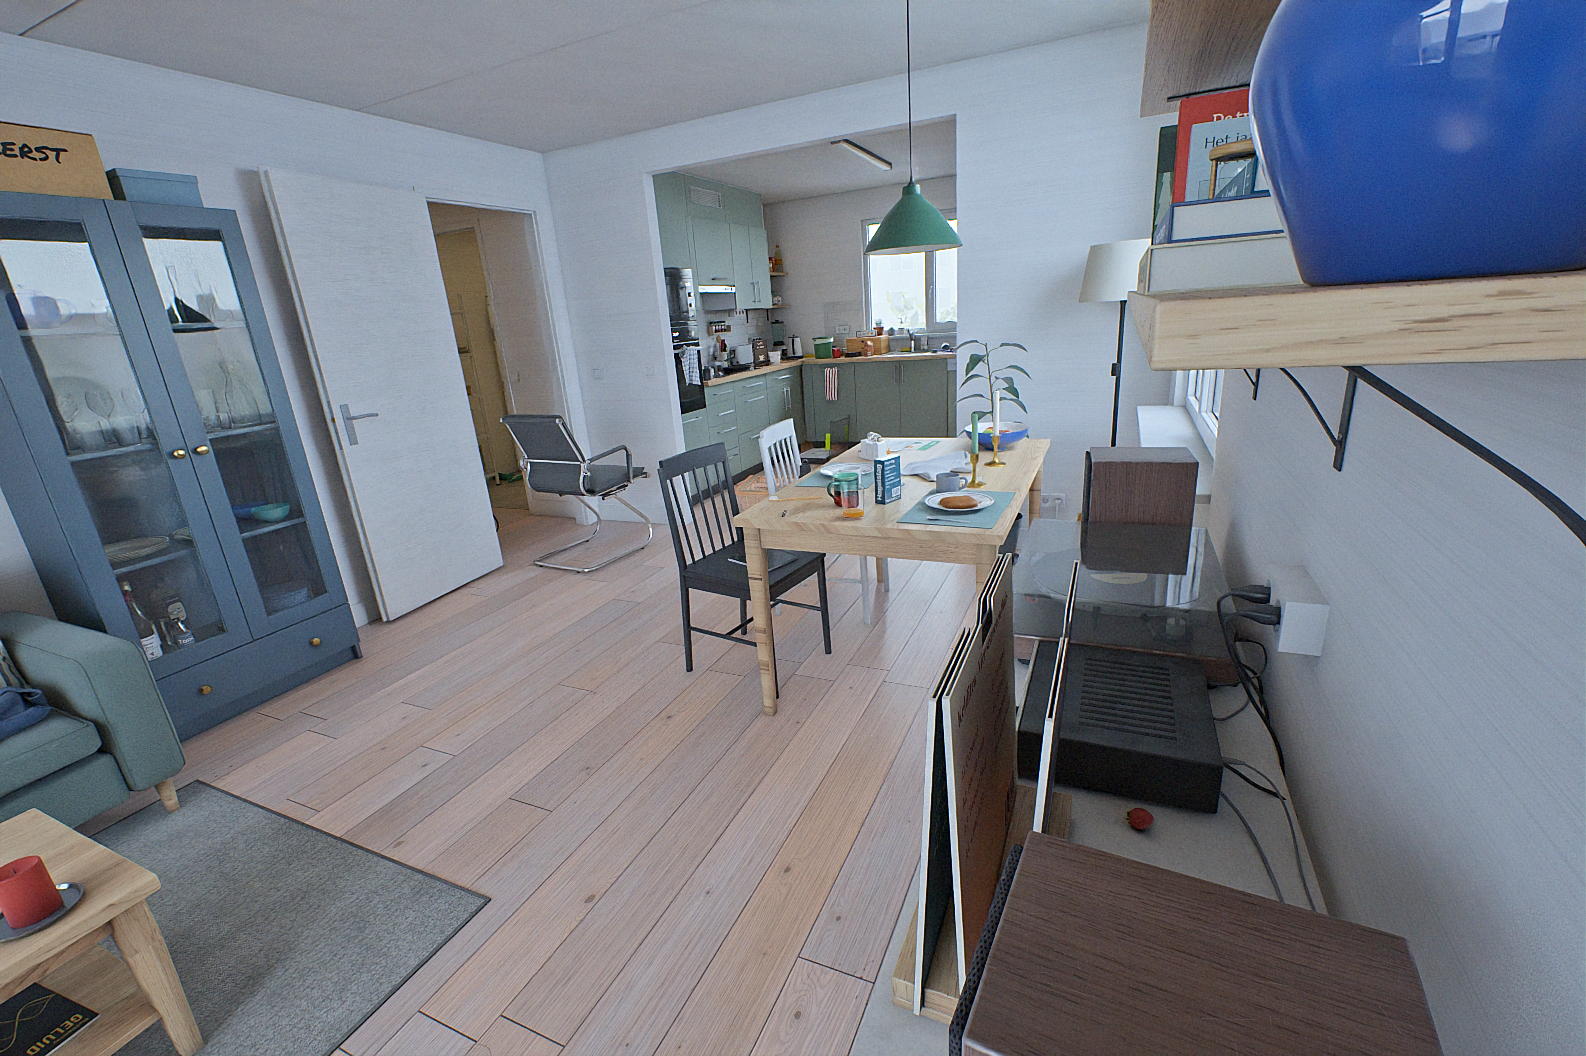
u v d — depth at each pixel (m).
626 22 2.594
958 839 0.524
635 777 2.175
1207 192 0.917
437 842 1.955
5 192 2.030
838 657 2.832
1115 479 1.409
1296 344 0.204
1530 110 0.196
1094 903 0.392
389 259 3.421
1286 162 0.252
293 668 2.868
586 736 2.414
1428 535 0.553
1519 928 0.401
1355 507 0.723
